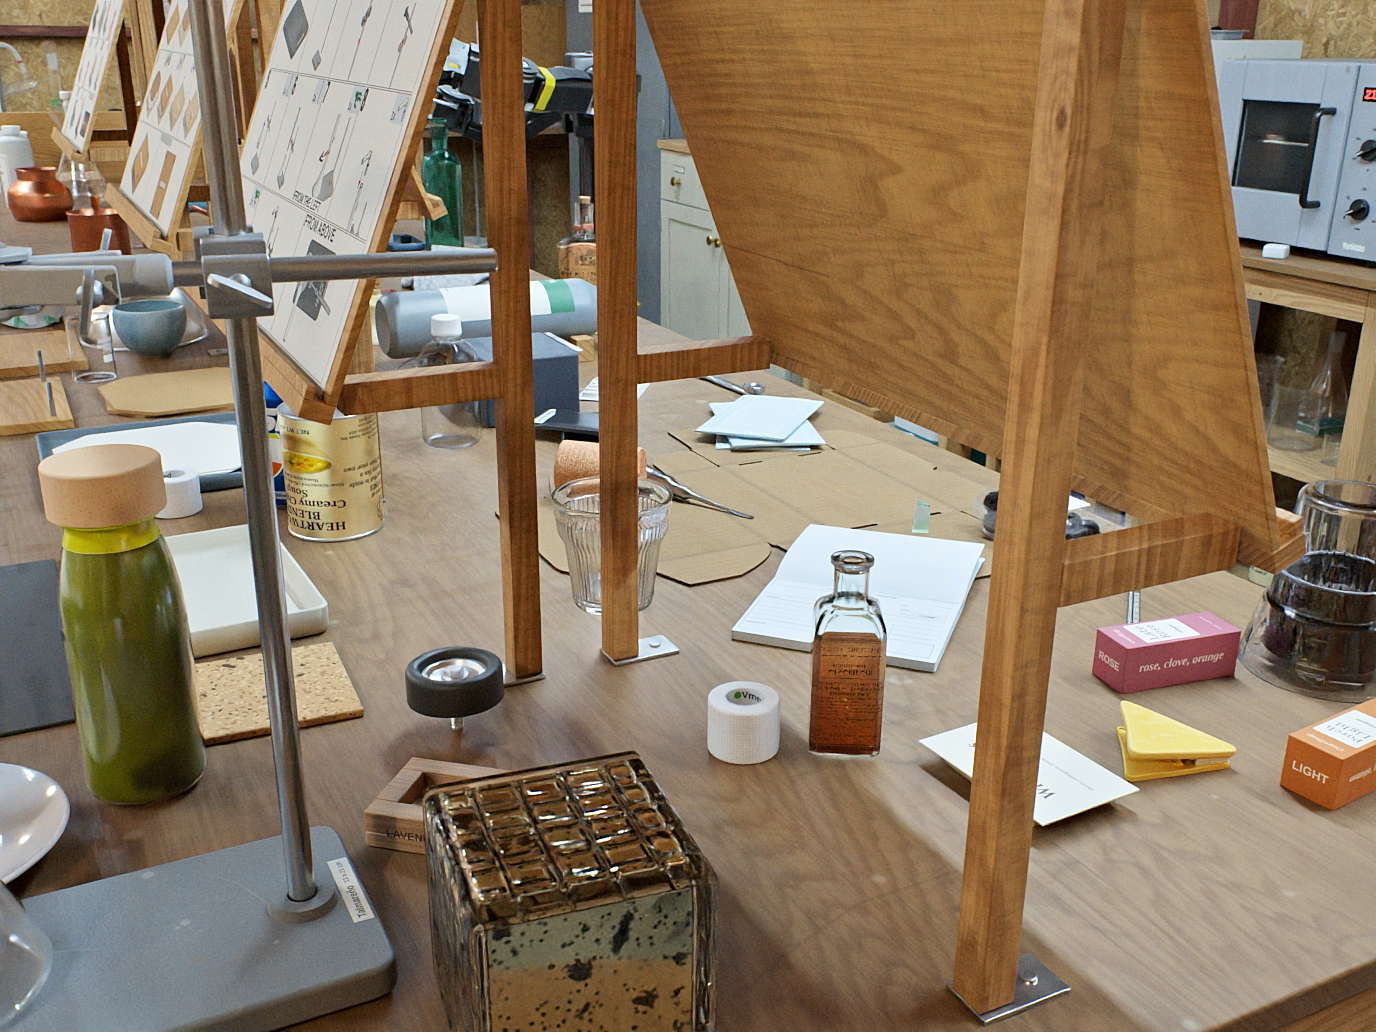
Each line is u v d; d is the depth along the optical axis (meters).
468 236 6.232
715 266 4.667
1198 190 0.509
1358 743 0.780
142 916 0.641
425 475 1.328
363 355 1.203
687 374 0.895
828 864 0.720
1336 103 2.388
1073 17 0.465
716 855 0.727
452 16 0.747
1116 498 0.660
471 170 6.316
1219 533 0.579
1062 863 0.723
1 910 0.645
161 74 1.601
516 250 0.818
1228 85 2.582
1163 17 0.481
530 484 0.873
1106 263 0.576
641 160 5.130
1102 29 0.467
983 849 0.585
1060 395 0.511
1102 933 0.668
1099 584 0.554
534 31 6.145
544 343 1.541
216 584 1.057
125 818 0.755
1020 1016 0.612
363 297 0.773
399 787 0.746
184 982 0.598
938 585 1.044
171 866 0.679
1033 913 0.683
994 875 0.582
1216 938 0.666
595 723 0.862
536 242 6.574
